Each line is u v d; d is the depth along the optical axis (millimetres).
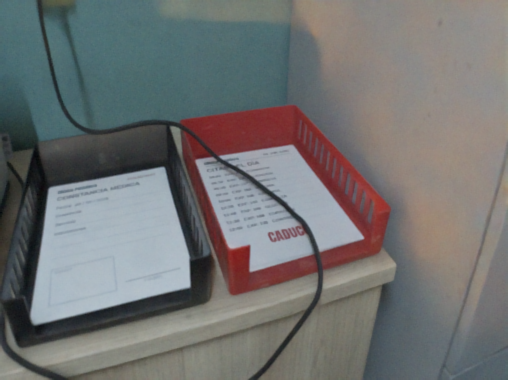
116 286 529
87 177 736
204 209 641
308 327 589
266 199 698
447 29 489
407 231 612
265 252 595
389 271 593
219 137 820
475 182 475
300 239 620
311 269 567
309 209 680
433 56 519
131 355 478
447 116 508
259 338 561
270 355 583
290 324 572
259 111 832
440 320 558
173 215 654
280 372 607
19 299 422
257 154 817
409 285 620
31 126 822
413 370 627
